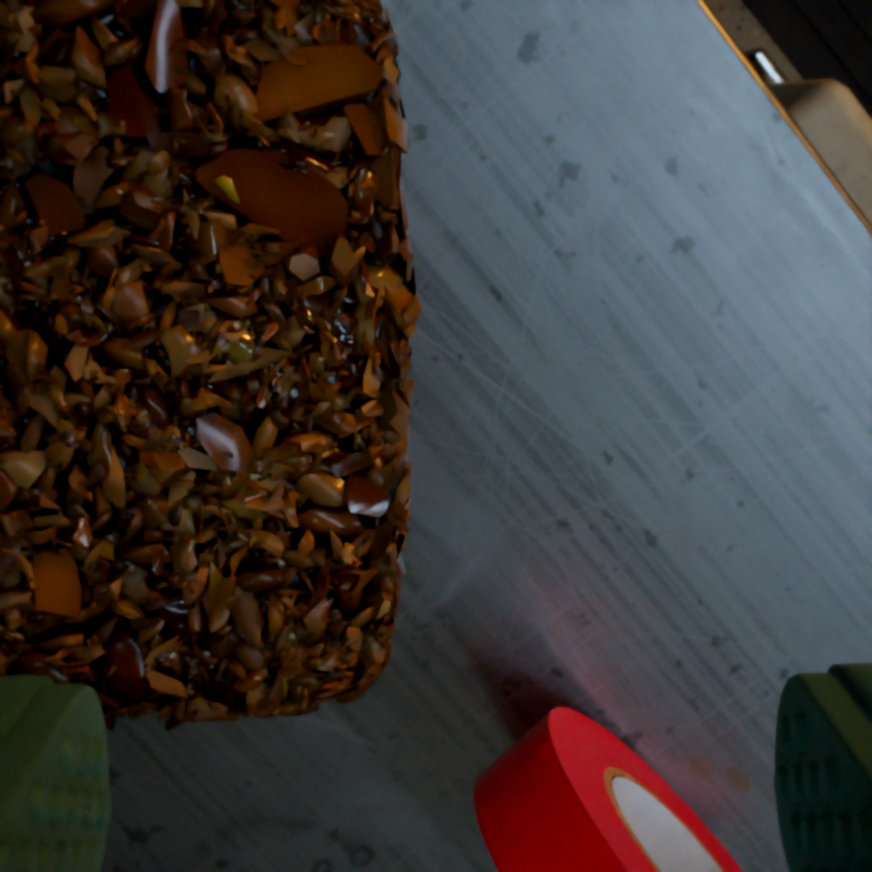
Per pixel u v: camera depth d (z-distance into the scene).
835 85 0.312
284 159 0.217
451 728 0.303
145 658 0.235
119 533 0.233
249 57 0.215
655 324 0.285
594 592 0.297
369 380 0.224
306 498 0.229
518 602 0.297
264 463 0.228
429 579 0.296
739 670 0.301
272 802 0.307
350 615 0.233
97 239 0.221
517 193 0.279
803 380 0.287
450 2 0.272
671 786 0.306
